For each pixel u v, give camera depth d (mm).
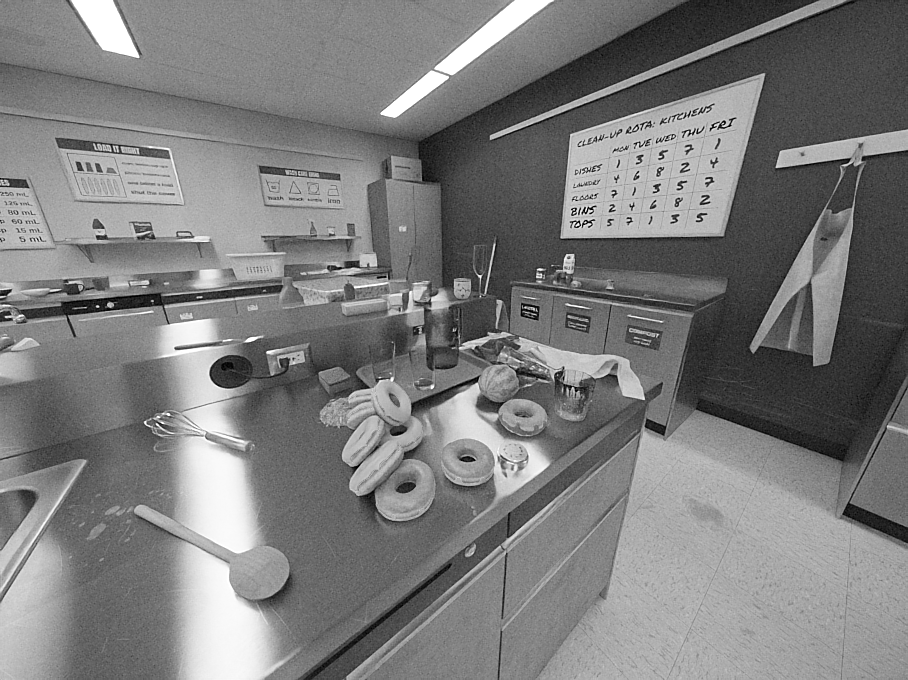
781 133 1666
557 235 2906
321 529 413
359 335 936
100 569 368
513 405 647
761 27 1639
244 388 780
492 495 461
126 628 311
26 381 561
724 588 1109
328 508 445
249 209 3489
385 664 413
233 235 3457
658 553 1235
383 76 2663
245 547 391
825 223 1588
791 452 1779
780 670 899
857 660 916
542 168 2904
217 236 3374
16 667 284
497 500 452
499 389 677
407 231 4082
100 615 323
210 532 412
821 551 1228
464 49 2318
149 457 561
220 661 285
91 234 2824
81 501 467
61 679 276
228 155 3269
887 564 1175
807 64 1555
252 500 462
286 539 400
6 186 2484
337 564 368
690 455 1773
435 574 442
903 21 1328
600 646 960
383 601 348
